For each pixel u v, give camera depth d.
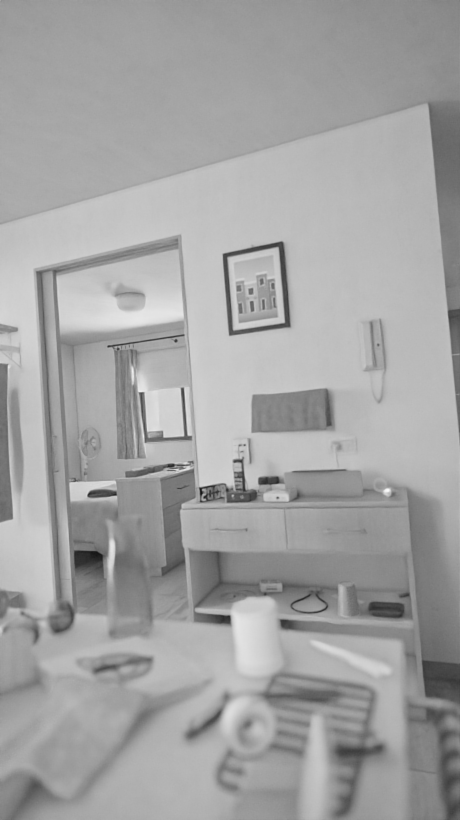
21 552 2.690
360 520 1.705
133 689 0.596
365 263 2.042
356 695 0.596
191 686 0.645
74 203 2.580
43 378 2.651
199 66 1.668
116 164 2.237
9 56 1.562
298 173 2.148
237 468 1.932
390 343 2.004
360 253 2.050
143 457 6.043
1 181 2.308
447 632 1.919
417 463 1.963
